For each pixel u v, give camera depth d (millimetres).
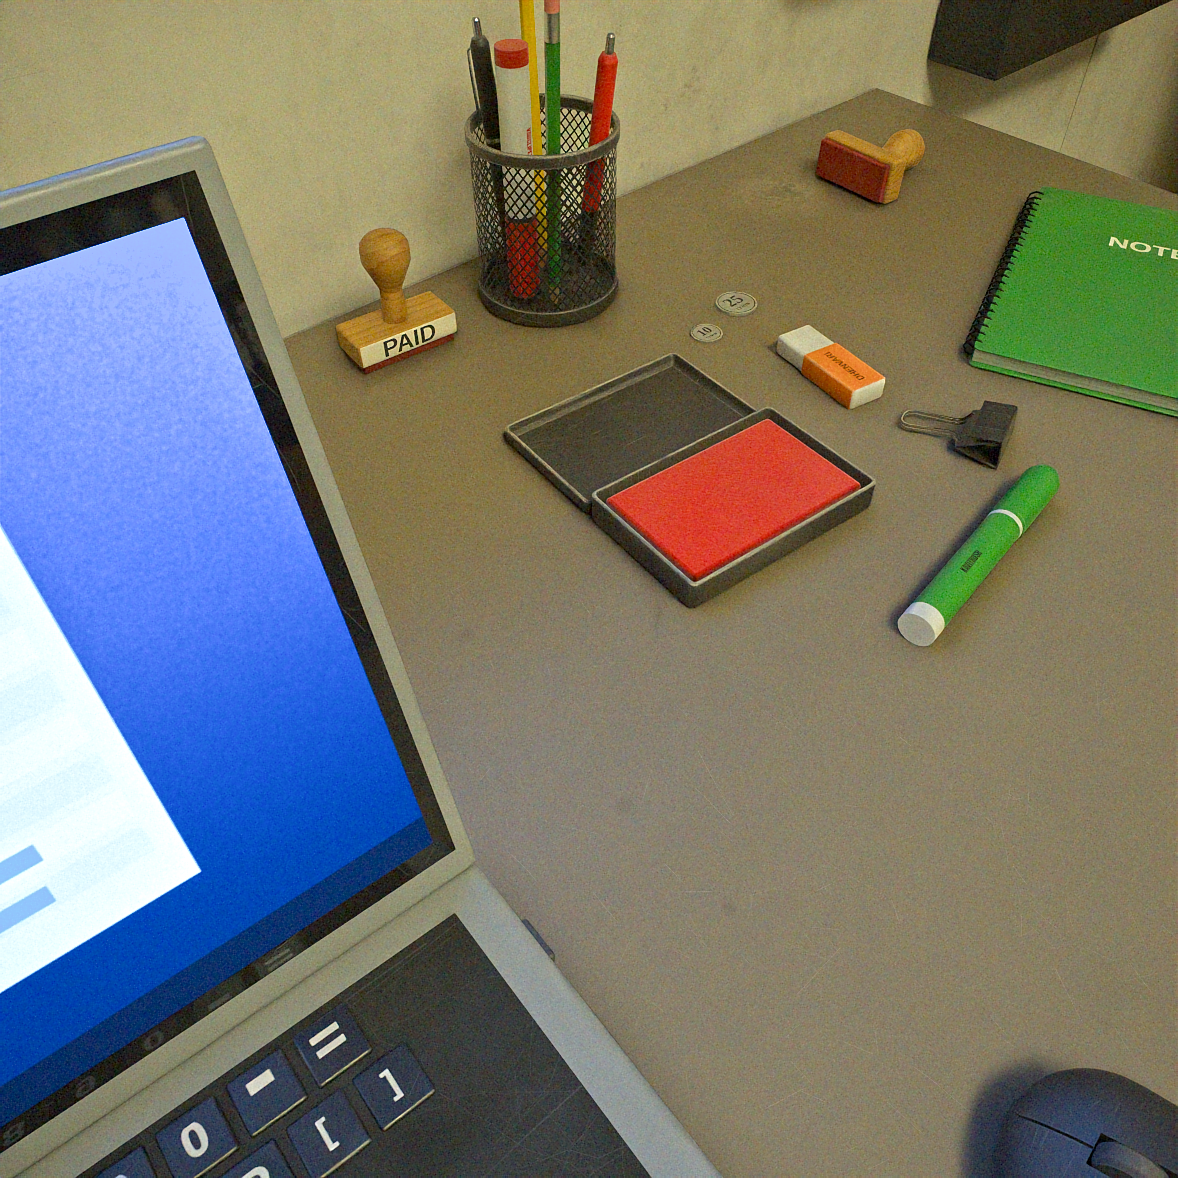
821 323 577
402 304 543
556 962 325
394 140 563
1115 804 362
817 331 551
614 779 372
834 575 442
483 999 302
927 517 466
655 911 337
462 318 586
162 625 243
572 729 388
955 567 422
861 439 505
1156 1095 272
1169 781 368
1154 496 474
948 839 354
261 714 267
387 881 311
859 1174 283
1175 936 329
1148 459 492
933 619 404
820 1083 299
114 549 231
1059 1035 308
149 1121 280
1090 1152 261
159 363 224
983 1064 302
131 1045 277
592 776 373
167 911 270
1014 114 1000
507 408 526
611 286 588
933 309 586
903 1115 293
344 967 309
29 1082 262
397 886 314
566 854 352
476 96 534
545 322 574
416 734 300
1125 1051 304
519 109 513
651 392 529
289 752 276
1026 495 450
